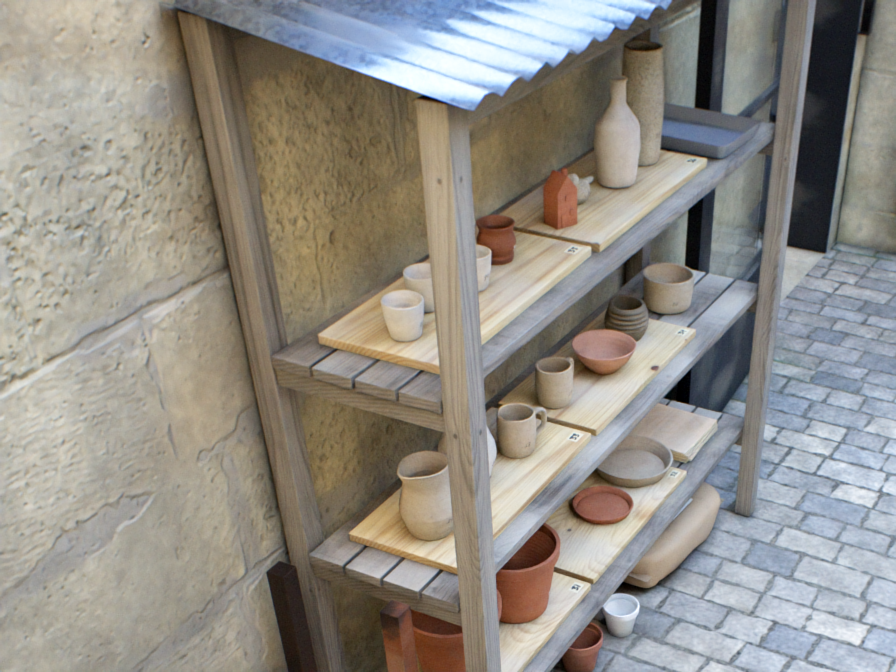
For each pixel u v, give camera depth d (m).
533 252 2.291
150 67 1.674
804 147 4.915
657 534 3.071
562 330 3.099
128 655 2.006
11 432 1.655
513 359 2.910
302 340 2.042
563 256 2.280
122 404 1.820
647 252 3.291
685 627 3.249
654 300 3.053
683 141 2.750
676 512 3.155
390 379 1.945
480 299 2.133
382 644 2.769
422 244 2.405
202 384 1.960
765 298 3.181
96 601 1.900
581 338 2.808
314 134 2.018
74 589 1.850
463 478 1.976
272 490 2.221
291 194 2.015
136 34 1.634
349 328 2.040
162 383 1.879
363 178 2.175
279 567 2.198
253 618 2.290
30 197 1.565
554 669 3.117
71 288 1.669
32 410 1.676
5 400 1.629
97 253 1.691
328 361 1.987
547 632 2.734
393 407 1.957
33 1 1.482
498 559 2.276
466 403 1.873
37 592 1.786
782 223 3.034
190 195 1.813
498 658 2.284
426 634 2.449
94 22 1.568
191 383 1.936
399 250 2.341
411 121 2.250
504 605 2.703
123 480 1.870
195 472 2.011
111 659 1.972
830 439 4.005
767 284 3.154
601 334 2.826
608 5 1.933
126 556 1.927
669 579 3.412
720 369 3.933
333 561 2.263
